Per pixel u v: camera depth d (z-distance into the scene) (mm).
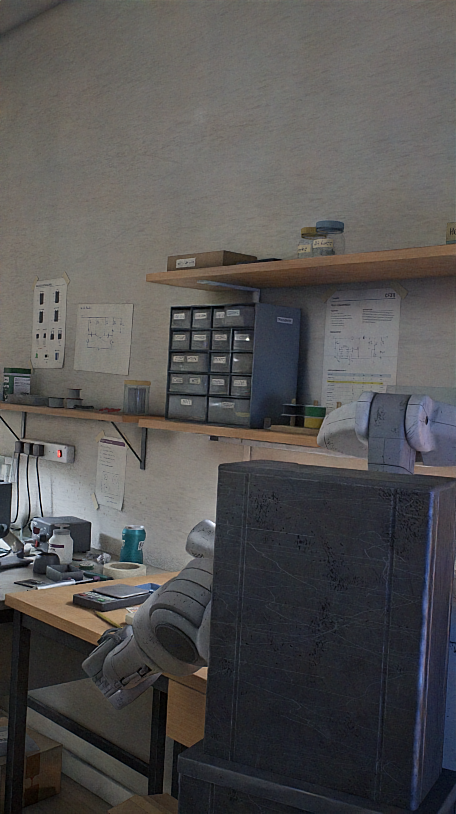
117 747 2514
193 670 1131
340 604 752
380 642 736
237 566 798
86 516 2765
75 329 2838
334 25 2056
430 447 953
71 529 2569
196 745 832
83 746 2746
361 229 1982
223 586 805
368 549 741
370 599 740
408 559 725
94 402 2748
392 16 1933
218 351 2057
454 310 1798
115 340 2670
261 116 2229
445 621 778
